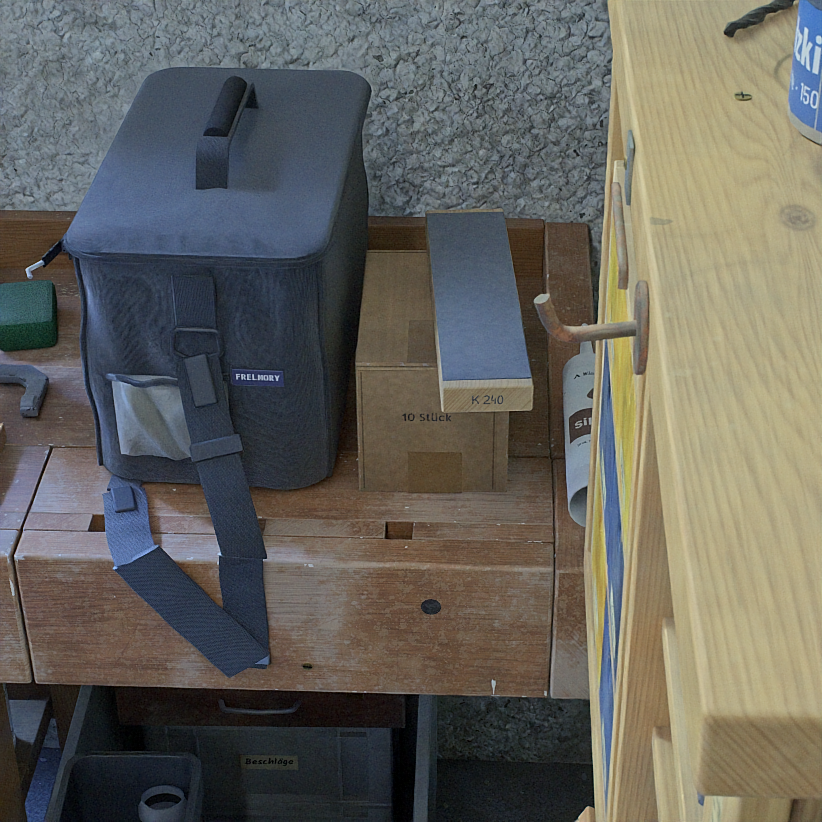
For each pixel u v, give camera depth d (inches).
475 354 59.20
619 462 34.91
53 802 75.10
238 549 60.29
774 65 27.16
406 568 60.50
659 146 24.89
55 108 79.07
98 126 79.44
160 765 75.30
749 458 18.75
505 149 78.94
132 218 59.82
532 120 78.20
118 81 78.18
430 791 95.14
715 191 23.76
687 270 22.03
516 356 59.08
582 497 63.29
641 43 27.90
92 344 61.44
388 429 62.31
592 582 43.31
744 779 16.03
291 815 87.98
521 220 80.26
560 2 75.17
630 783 33.12
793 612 16.72
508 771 99.15
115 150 64.37
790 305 21.32
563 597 60.84
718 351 20.49
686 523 17.88
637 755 32.72
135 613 62.20
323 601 61.48
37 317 71.30
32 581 61.62
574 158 79.11
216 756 86.39
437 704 97.70
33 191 81.30
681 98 26.20
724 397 19.70
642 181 24.07
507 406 58.15
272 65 77.25
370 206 80.97
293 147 64.44
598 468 41.82
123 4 76.11
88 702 80.15
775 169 24.28
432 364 60.80
